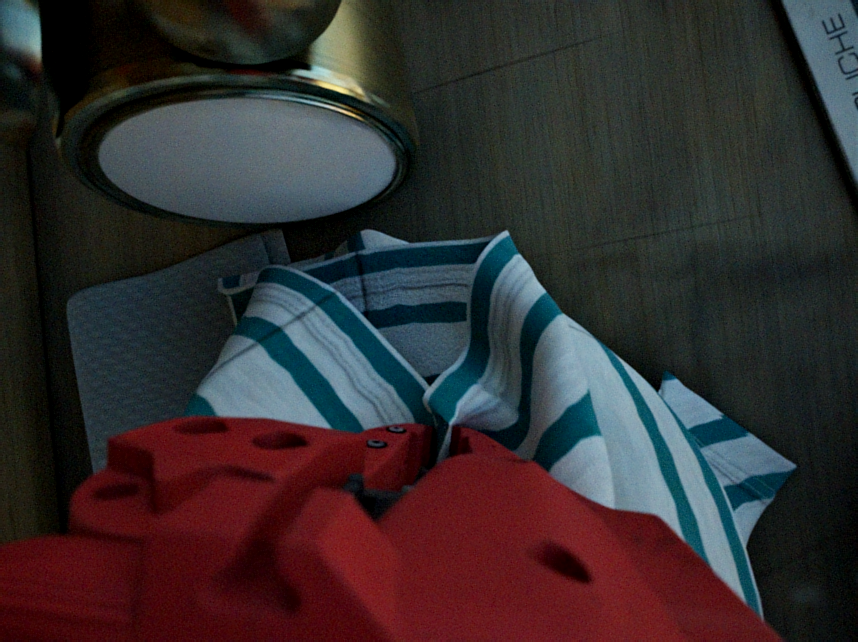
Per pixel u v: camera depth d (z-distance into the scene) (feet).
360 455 0.185
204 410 0.346
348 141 0.412
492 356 0.457
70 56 0.302
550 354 0.359
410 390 0.439
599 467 0.280
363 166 0.471
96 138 0.337
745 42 0.546
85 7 0.295
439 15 0.643
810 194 0.530
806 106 0.531
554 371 0.344
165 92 0.302
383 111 0.372
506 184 0.621
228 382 0.372
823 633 0.530
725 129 0.552
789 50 0.535
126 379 0.697
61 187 0.826
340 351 0.448
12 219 0.802
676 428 0.418
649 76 0.574
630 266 0.581
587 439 0.295
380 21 0.386
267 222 0.617
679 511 0.306
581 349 0.433
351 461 0.173
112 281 0.724
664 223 0.570
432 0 0.646
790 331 0.536
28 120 0.308
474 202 0.632
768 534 0.544
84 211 0.813
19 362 0.787
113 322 0.703
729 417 0.553
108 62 0.290
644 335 0.577
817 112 0.528
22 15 0.276
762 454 0.529
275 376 0.393
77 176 0.395
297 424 0.188
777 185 0.539
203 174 0.421
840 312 0.524
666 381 0.529
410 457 0.329
